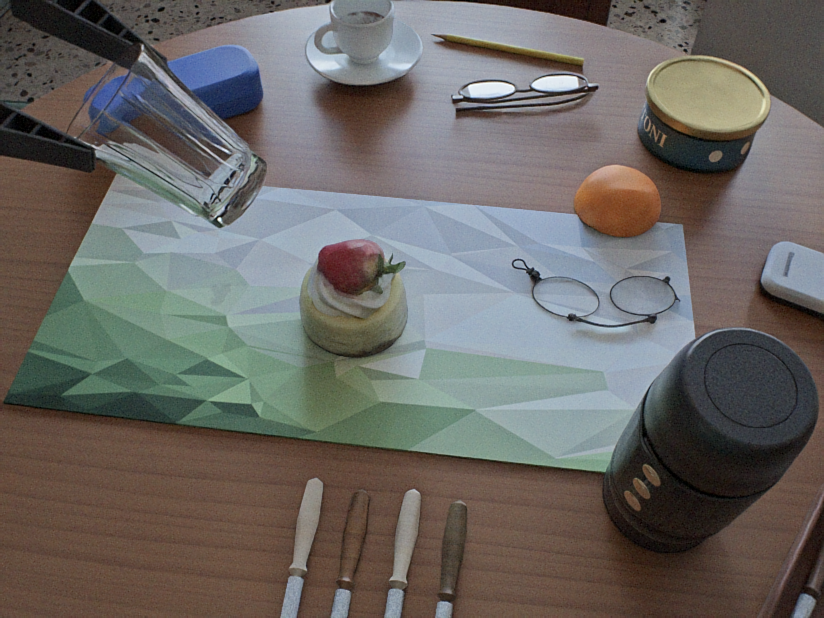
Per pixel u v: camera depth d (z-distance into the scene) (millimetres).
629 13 2171
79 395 556
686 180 695
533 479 523
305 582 481
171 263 631
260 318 598
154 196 676
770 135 732
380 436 538
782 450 358
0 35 2104
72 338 586
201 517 505
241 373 568
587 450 533
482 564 488
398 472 525
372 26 730
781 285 600
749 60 1289
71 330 590
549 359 577
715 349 382
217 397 556
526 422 545
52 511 507
